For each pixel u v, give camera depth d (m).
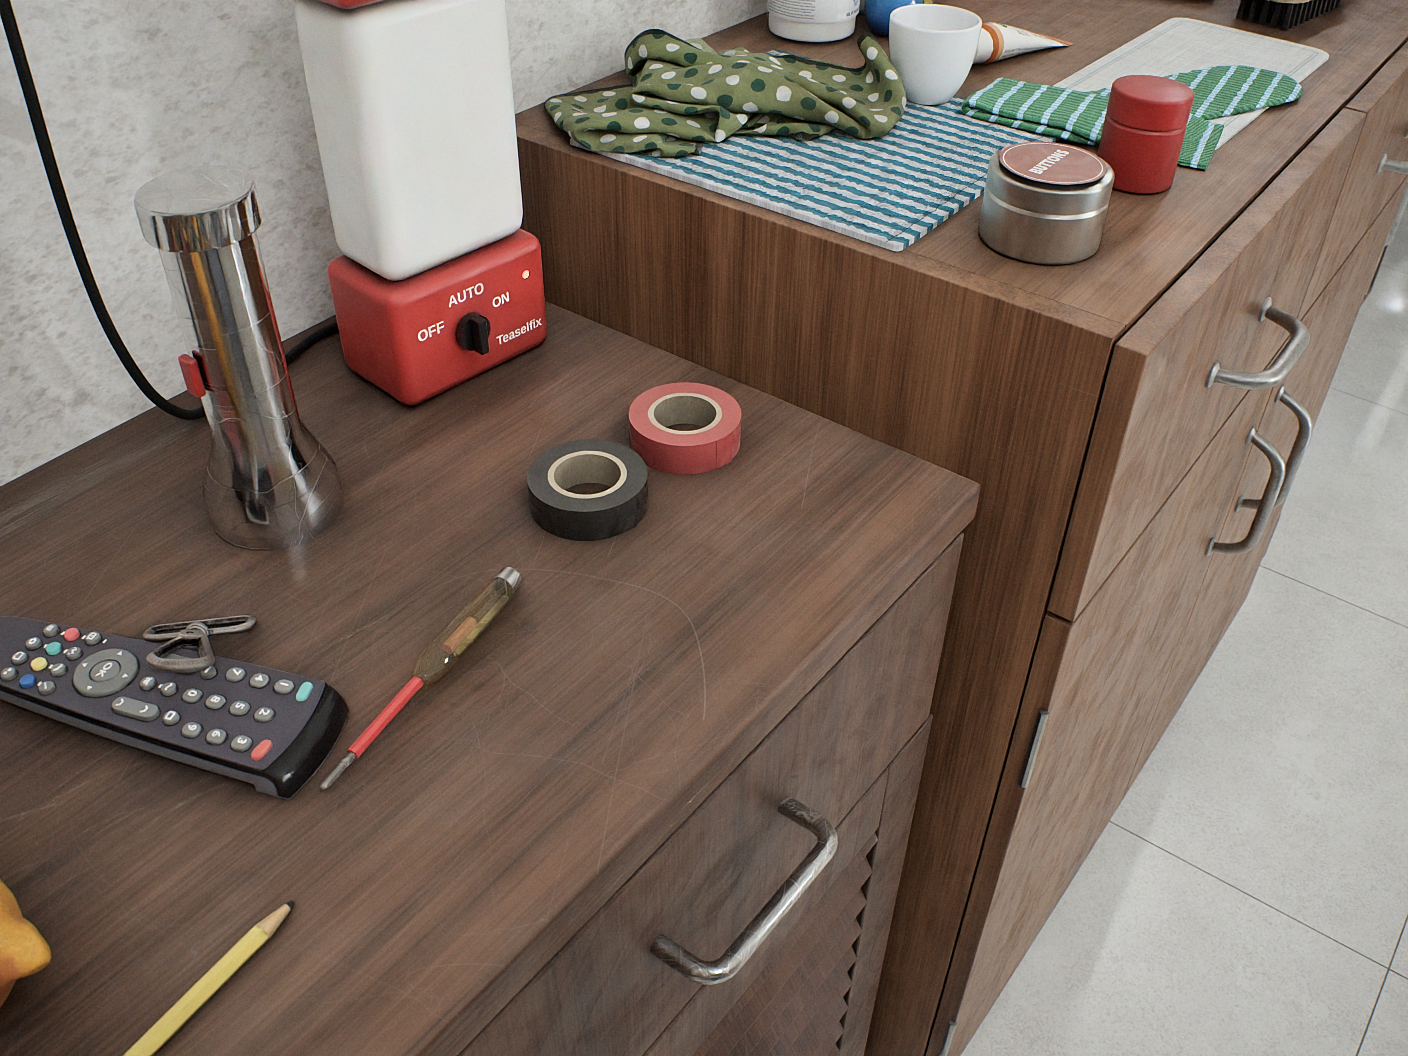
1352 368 2.301
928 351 0.697
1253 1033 1.268
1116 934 1.362
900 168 0.772
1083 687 0.862
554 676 0.544
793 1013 0.804
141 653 0.527
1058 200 0.653
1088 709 0.923
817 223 0.714
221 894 0.455
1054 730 0.837
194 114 0.654
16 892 0.453
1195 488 0.914
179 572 0.595
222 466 0.591
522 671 0.546
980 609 0.775
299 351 0.747
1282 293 0.887
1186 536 0.975
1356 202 1.024
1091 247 0.681
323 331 0.763
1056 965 1.333
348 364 0.728
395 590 0.587
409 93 0.608
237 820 0.481
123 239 0.651
